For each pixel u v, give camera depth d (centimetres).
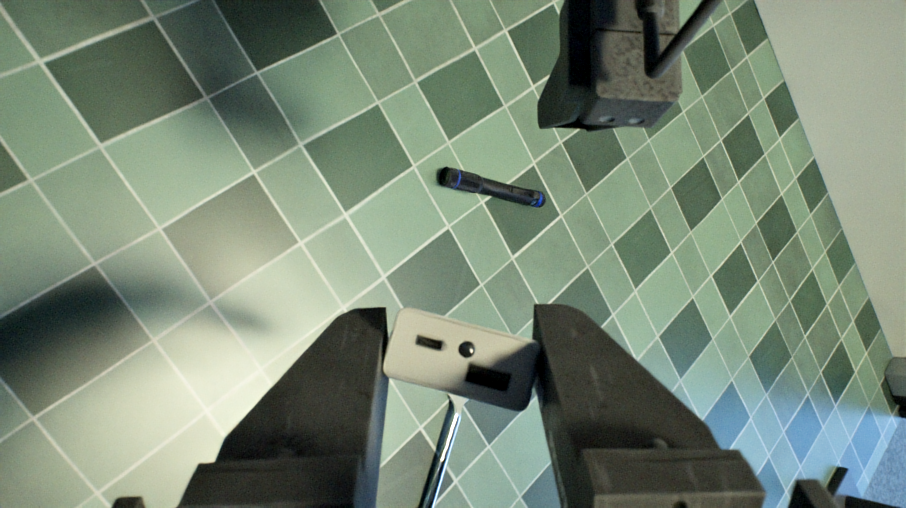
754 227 74.4
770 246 76.0
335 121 45.8
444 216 50.4
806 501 13.2
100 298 36.8
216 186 40.8
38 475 34.7
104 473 36.4
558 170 57.6
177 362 38.9
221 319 40.5
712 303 68.9
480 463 50.7
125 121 38.2
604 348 18.1
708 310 68.5
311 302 43.8
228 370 40.5
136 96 38.6
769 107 77.9
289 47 44.2
